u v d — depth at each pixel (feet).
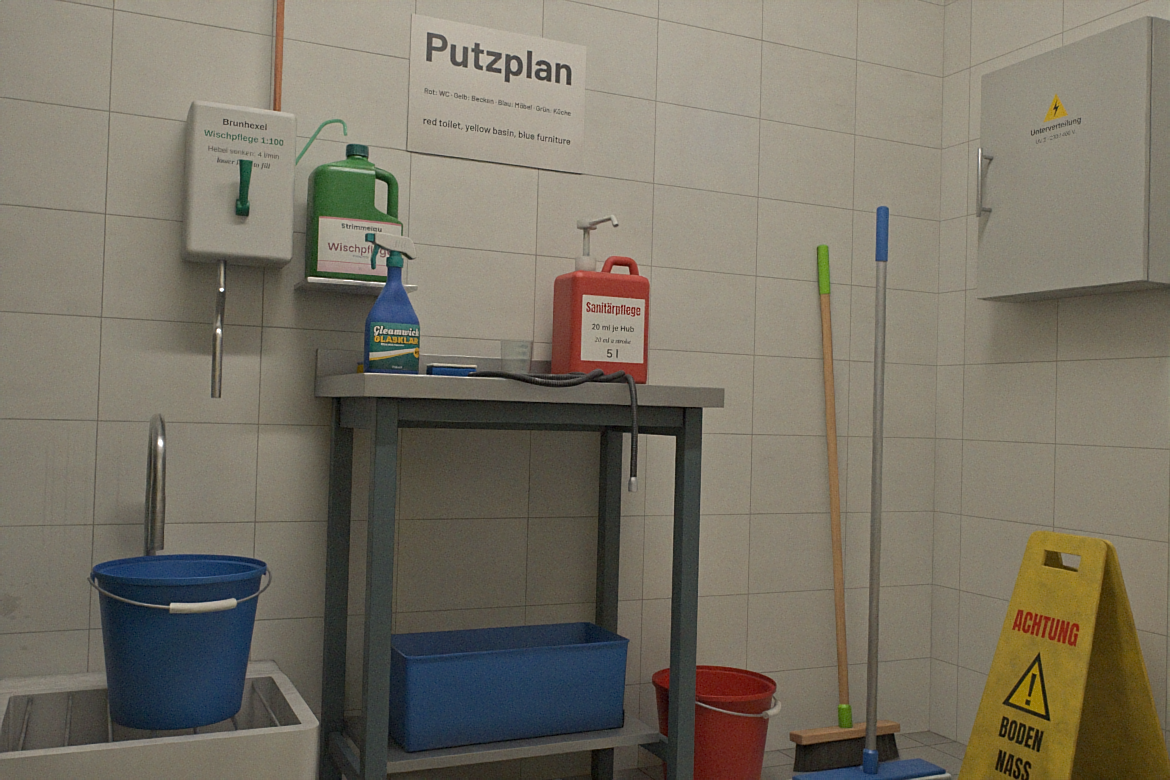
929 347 9.534
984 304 9.081
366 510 7.397
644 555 8.308
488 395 6.211
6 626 6.469
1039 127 8.072
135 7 6.803
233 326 7.037
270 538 7.124
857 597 9.173
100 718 6.262
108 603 5.593
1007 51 8.948
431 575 7.588
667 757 6.938
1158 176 7.295
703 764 7.424
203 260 6.819
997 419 8.905
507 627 7.415
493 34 7.806
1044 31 8.601
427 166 7.602
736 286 8.684
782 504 8.855
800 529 8.929
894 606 9.341
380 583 6.034
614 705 7.058
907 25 9.460
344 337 7.343
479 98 7.757
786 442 8.877
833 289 9.094
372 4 7.445
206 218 6.624
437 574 7.606
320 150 7.286
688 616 6.874
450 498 7.652
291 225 6.850
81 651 6.640
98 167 6.704
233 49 7.052
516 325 7.876
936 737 9.300
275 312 7.151
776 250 8.852
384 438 6.051
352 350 7.295
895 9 9.405
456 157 7.693
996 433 8.909
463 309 7.705
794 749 8.847
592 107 8.153
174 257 6.887
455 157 7.690
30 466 6.530
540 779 7.925
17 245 6.511
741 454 8.690
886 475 9.317
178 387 6.891
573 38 8.091
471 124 7.729
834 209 9.106
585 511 8.098
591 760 7.972
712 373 8.581
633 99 8.302
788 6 8.924
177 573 6.302
